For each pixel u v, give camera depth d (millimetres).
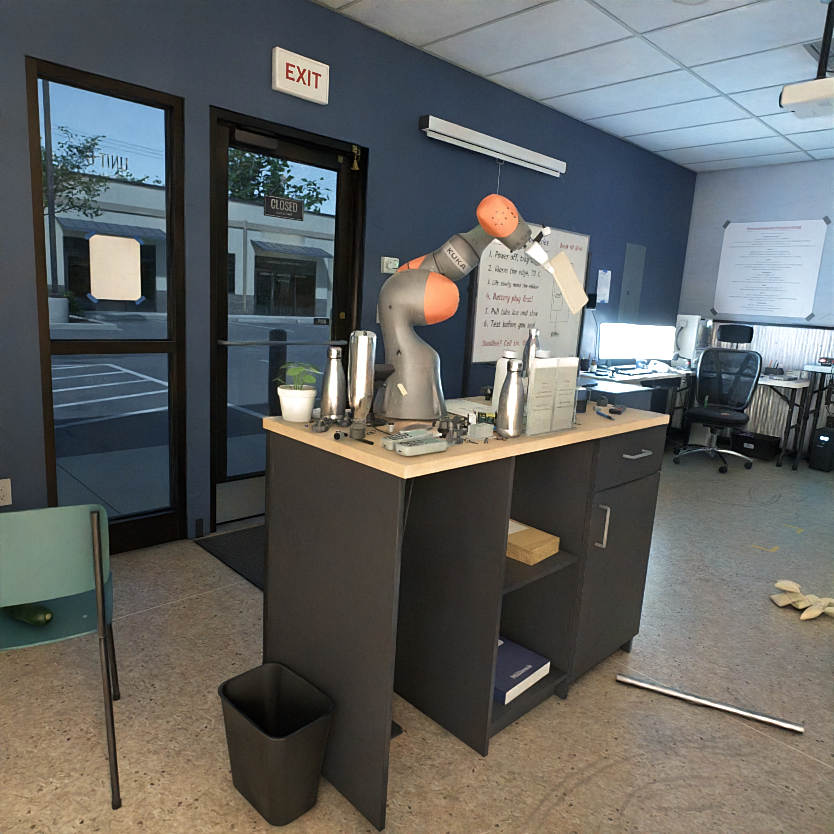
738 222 6297
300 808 1572
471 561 1795
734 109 4506
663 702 2139
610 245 5621
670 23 3234
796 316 5996
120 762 1726
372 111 3595
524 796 1693
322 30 3288
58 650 2226
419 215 3982
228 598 2672
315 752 1557
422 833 1556
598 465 1954
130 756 1750
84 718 1890
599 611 2138
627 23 3263
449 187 4121
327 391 1724
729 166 6215
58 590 1468
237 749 1599
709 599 2938
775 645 2559
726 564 3367
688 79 3985
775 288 6105
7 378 2578
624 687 2211
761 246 6159
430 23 3404
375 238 3770
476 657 1813
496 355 4012
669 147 5643
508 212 2140
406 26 3459
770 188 6065
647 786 1756
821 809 1711
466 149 4167
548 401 1783
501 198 2142
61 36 2501
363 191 3667
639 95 4335
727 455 6027
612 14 3158
